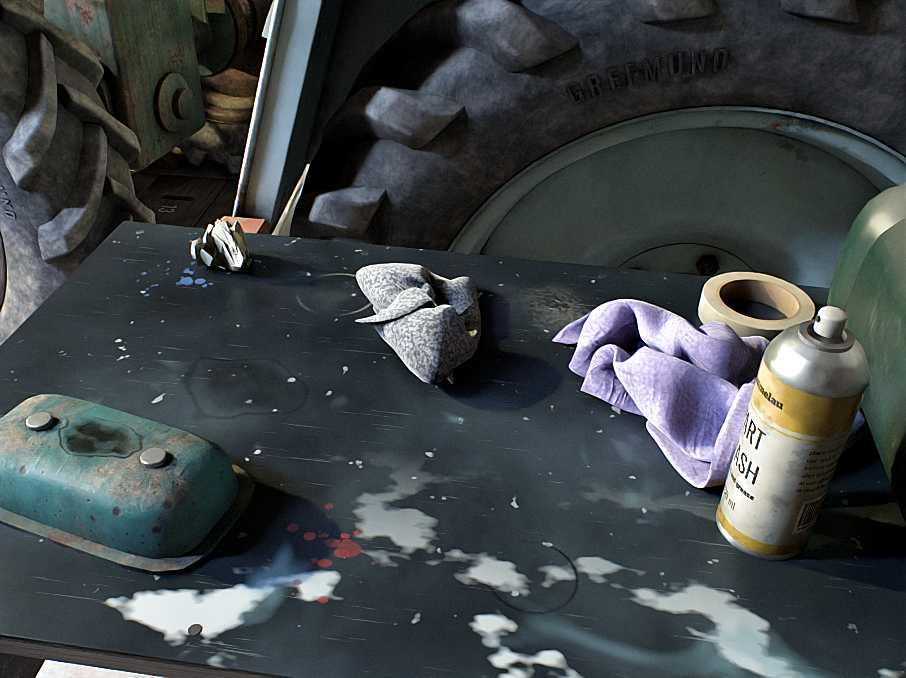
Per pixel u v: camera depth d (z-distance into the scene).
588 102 0.972
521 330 0.838
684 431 0.703
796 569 0.604
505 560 0.602
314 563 0.595
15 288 1.602
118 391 0.743
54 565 0.587
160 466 0.601
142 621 0.552
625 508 0.647
